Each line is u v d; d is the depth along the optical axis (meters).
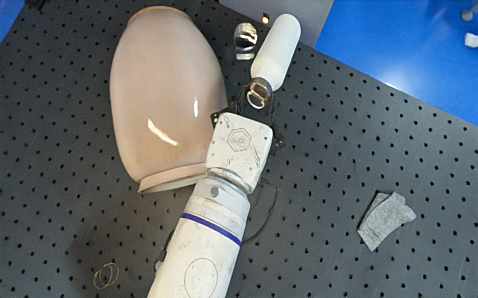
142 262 0.766
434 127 0.812
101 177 0.814
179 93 0.528
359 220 0.770
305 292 0.740
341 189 0.787
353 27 1.673
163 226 0.794
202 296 0.288
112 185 0.809
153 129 0.512
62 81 0.874
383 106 0.828
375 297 0.733
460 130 0.808
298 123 0.826
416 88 1.590
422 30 1.655
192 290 0.286
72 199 0.804
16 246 0.785
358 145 0.820
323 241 0.763
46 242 0.784
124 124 0.535
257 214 0.781
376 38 1.655
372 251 0.754
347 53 1.643
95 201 0.801
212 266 0.302
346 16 1.687
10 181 0.820
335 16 1.690
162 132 0.513
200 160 0.555
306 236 0.767
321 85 0.846
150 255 0.769
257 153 0.386
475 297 0.728
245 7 1.078
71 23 0.911
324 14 0.902
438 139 0.805
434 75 1.601
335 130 0.819
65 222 0.793
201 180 0.360
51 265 0.773
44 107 0.860
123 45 0.565
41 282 0.765
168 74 0.528
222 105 0.610
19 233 0.791
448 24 1.657
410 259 0.748
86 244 0.782
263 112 0.836
